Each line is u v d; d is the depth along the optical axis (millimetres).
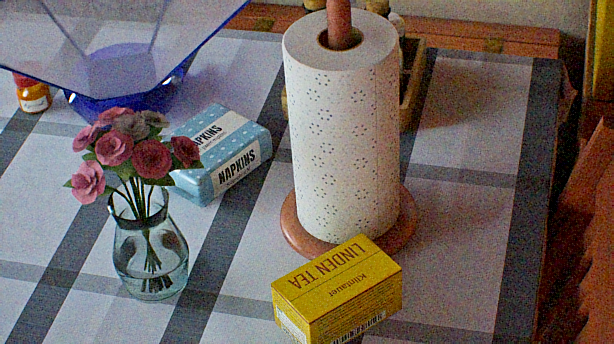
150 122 995
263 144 1244
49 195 1243
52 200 1236
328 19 998
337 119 1013
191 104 1357
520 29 2015
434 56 1399
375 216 1108
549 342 1151
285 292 1021
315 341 1014
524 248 1127
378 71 989
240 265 1138
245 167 1232
